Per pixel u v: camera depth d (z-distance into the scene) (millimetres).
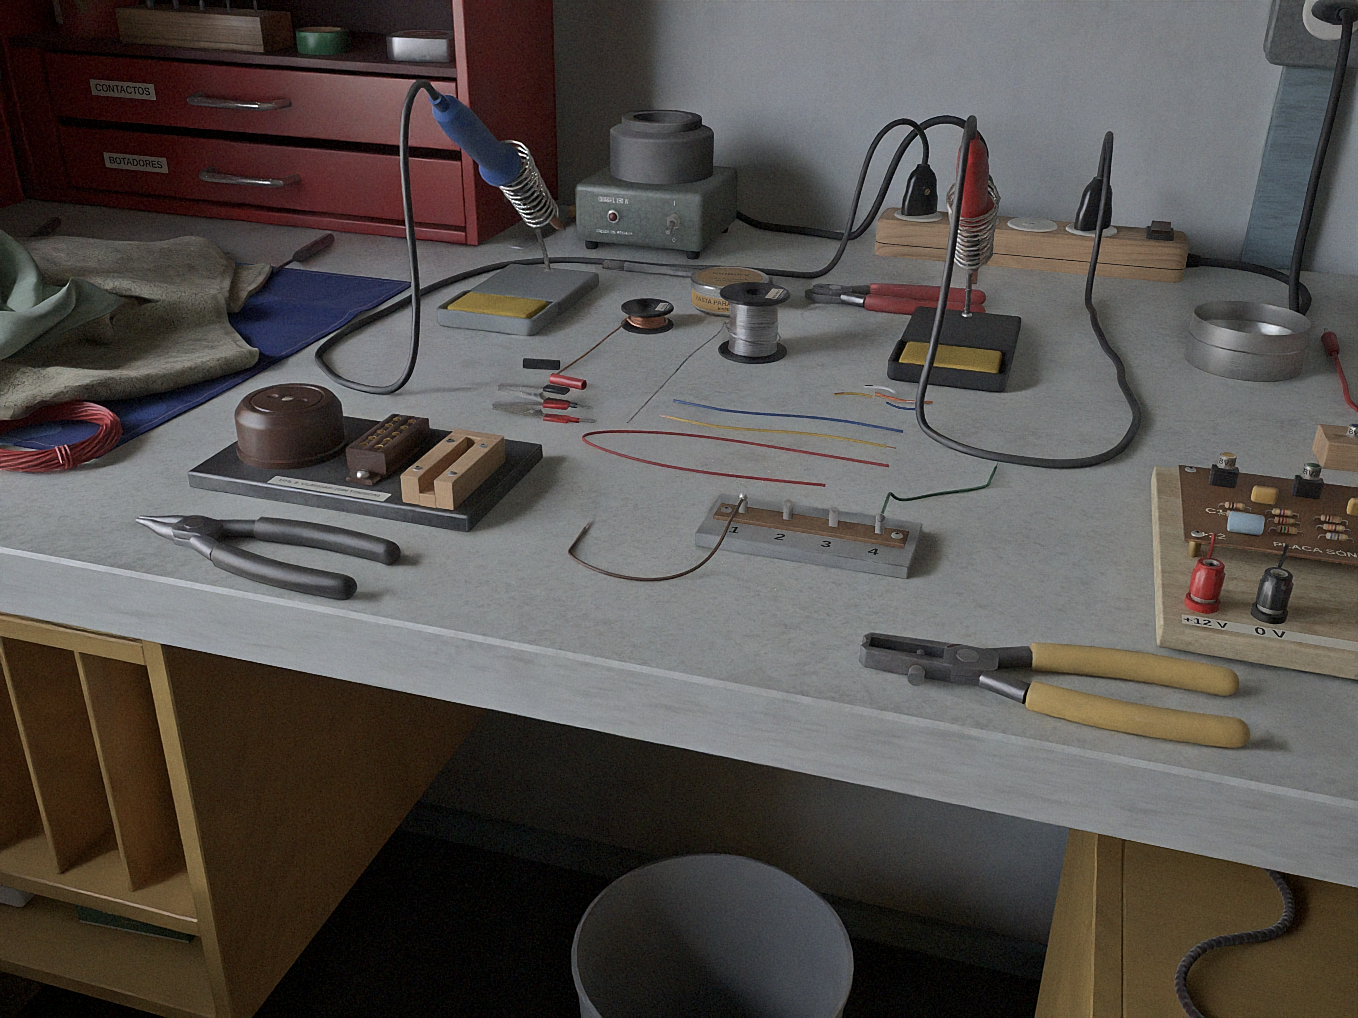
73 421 793
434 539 666
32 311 827
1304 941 785
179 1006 1085
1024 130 1188
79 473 730
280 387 745
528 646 578
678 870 1337
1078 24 1138
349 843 1217
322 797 1155
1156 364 917
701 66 1251
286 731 1080
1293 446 790
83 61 1212
